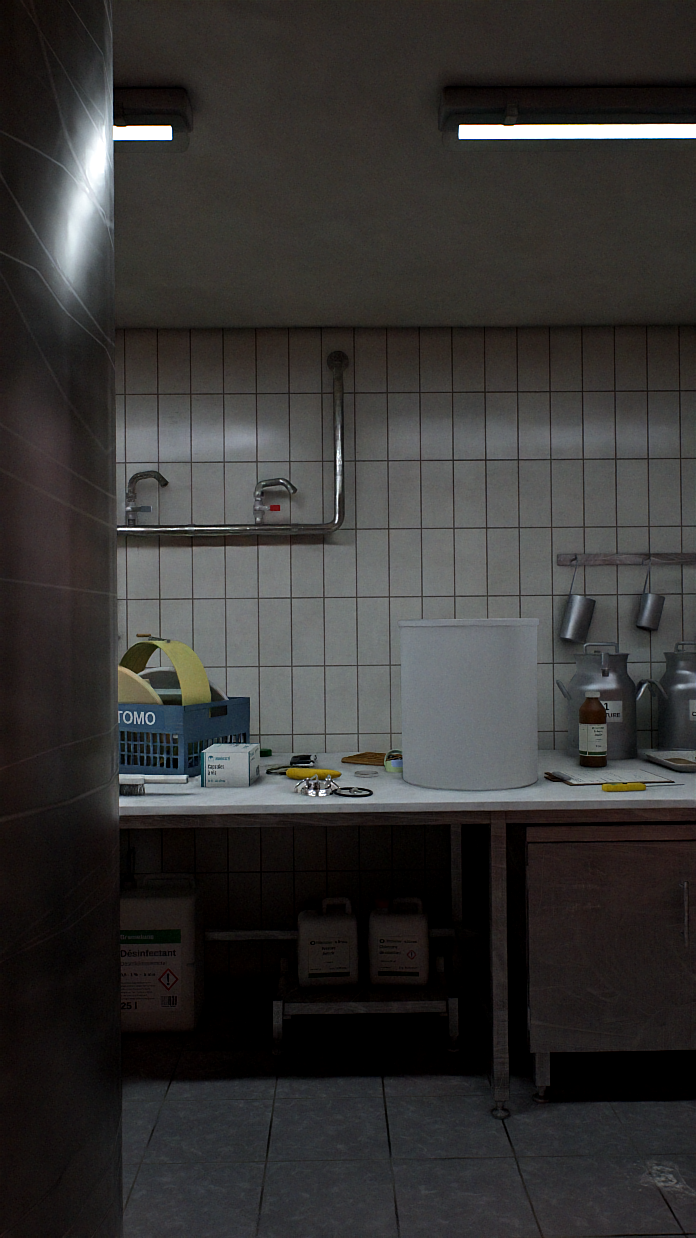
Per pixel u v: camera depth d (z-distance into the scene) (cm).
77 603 11.4
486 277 297.5
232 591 345.0
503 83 190.9
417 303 320.9
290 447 345.6
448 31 174.0
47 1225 10.7
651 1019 249.3
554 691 346.4
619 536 347.2
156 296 311.5
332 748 345.1
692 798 243.7
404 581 345.9
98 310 12.2
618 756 315.1
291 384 345.8
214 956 344.0
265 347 345.7
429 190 237.6
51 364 10.9
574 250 276.7
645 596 340.0
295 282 300.1
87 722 11.7
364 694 345.4
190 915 299.0
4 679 10.2
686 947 249.5
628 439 347.4
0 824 10.1
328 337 346.1
